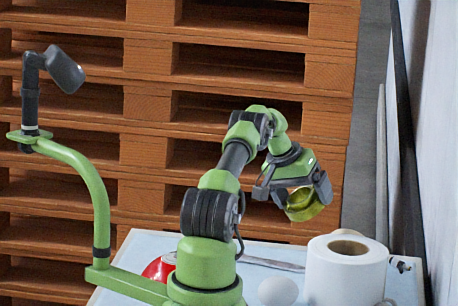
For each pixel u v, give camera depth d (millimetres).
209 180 1746
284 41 3223
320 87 3249
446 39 2546
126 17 3263
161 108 3331
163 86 3309
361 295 2092
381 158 5501
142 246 2366
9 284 3557
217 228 1691
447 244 2073
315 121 3285
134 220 3434
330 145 3296
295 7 3701
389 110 5924
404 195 3185
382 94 6757
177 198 3636
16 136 1893
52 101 3491
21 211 3472
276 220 3436
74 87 1870
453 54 2327
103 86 3780
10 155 3426
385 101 6612
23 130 1903
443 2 2735
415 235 2643
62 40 3746
